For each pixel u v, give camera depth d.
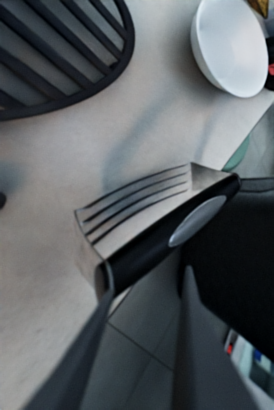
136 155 0.209
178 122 0.262
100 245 0.173
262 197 0.780
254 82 0.368
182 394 0.057
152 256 0.116
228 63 0.369
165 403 0.791
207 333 0.066
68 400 0.053
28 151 0.142
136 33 0.225
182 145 0.264
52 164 0.152
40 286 0.139
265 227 0.690
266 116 1.980
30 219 0.139
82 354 0.058
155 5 0.252
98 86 0.172
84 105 0.174
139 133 0.215
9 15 0.132
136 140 0.211
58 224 0.151
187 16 0.301
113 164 0.189
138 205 0.205
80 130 0.170
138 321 0.740
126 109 0.205
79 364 0.057
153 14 0.248
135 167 0.207
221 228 0.807
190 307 0.074
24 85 0.144
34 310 0.136
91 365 0.066
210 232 0.838
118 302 0.179
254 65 0.396
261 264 0.665
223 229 0.800
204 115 0.308
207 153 0.304
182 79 0.277
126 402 0.677
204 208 0.157
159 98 0.241
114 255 0.106
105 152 0.184
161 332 0.810
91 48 0.184
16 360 0.127
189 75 0.290
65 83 0.165
